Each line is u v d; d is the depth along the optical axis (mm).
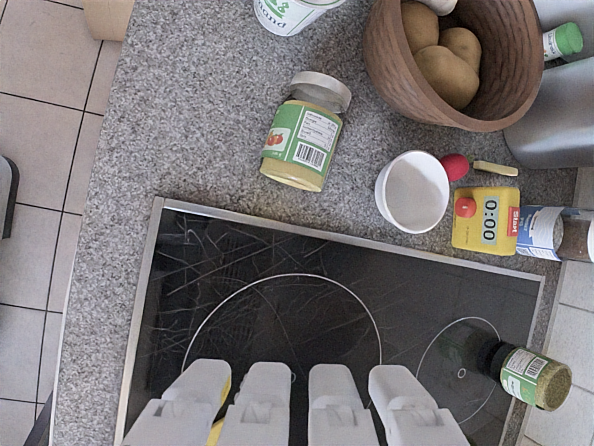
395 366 118
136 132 295
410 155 345
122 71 287
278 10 283
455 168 378
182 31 301
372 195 377
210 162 319
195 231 314
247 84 324
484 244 371
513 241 354
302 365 359
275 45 330
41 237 997
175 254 310
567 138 363
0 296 966
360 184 371
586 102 330
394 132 381
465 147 416
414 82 284
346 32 353
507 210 348
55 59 969
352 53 357
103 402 301
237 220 325
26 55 940
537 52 333
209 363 116
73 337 289
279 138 288
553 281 495
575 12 377
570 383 384
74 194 1021
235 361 335
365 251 374
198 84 309
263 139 333
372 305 382
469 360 439
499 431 476
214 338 327
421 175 374
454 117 298
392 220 338
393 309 392
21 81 942
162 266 306
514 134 422
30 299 997
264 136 333
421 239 403
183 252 312
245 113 326
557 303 497
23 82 945
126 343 305
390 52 297
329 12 346
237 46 318
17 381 994
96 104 1021
